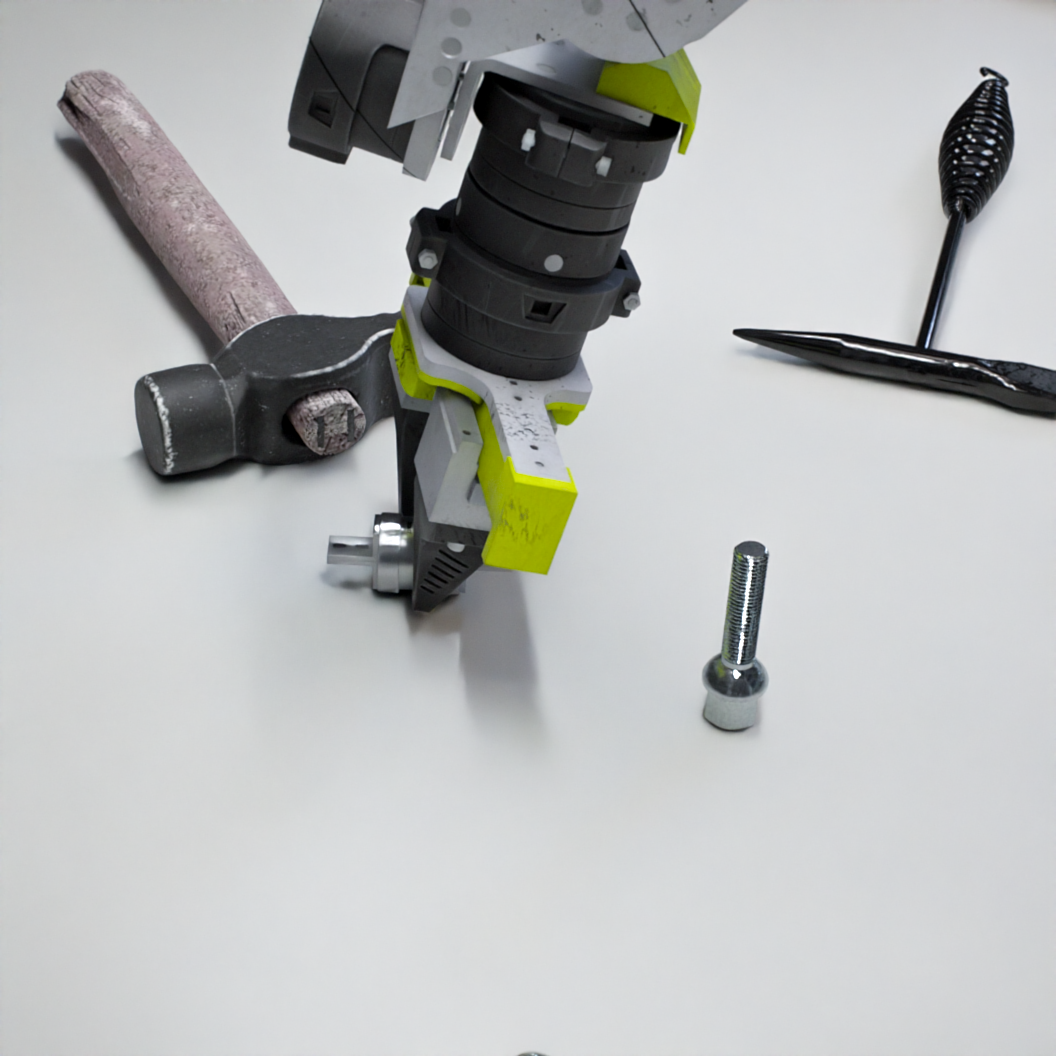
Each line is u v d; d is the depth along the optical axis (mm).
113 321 989
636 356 987
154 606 830
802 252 1070
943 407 966
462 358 769
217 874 721
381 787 757
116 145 1051
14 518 869
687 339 1001
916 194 1124
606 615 838
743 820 753
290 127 741
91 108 1078
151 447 889
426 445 782
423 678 804
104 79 1101
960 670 823
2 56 1200
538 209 738
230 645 814
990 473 927
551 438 745
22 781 751
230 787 754
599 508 893
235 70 1200
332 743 774
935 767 779
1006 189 1133
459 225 759
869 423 953
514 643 823
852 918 719
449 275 757
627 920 713
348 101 725
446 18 700
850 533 888
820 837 748
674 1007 685
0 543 856
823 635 835
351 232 1064
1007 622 847
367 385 909
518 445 734
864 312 1027
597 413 949
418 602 824
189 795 750
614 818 751
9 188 1083
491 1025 676
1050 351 1008
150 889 714
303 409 889
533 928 709
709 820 752
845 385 976
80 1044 662
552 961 698
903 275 1057
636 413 950
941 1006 691
